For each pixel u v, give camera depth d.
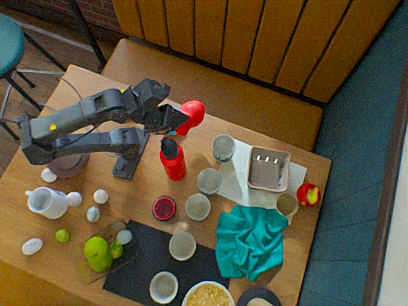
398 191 0.612
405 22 0.882
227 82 1.516
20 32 1.352
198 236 1.003
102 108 0.725
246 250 0.935
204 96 1.488
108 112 0.729
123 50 1.568
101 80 1.188
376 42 1.082
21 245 0.985
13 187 1.046
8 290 1.194
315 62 1.265
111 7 1.781
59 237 0.942
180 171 0.970
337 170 1.020
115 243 0.953
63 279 0.954
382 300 0.542
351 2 1.012
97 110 0.735
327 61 1.233
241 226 1.013
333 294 0.737
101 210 1.025
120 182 1.058
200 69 1.538
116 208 1.028
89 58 2.100
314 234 1.026
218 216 1.025
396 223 0.581
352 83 1.202
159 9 1.335
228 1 1.194
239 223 1.004
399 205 0.592
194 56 1.693
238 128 1.131
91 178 1.061
